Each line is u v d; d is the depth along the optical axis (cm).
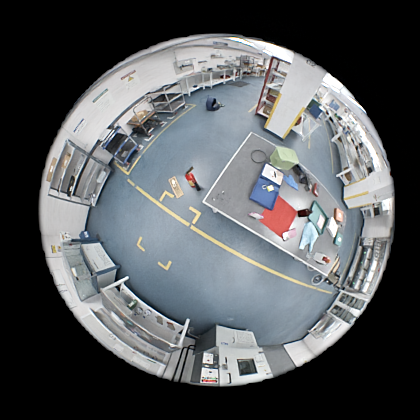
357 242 148.3
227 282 152.2
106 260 127.3
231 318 139.9
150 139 189.0
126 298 116.2
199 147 182.3
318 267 73.0
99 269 93.8
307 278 147.6
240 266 155.8
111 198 171.7
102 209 168.6
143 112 133.0
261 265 155.3
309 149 186.6
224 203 82.2
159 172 176.5
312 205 79.8
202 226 164.2
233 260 157.3
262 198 81.9
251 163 86.6
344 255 147.6
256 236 161.8
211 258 157.9
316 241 77.1
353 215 162.8
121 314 61.3
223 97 211.8
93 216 166.4
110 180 177.8
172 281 151.9
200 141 184.3
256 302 145.0
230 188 83.7
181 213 166.8
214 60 109.7
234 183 84.2
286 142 186.5
